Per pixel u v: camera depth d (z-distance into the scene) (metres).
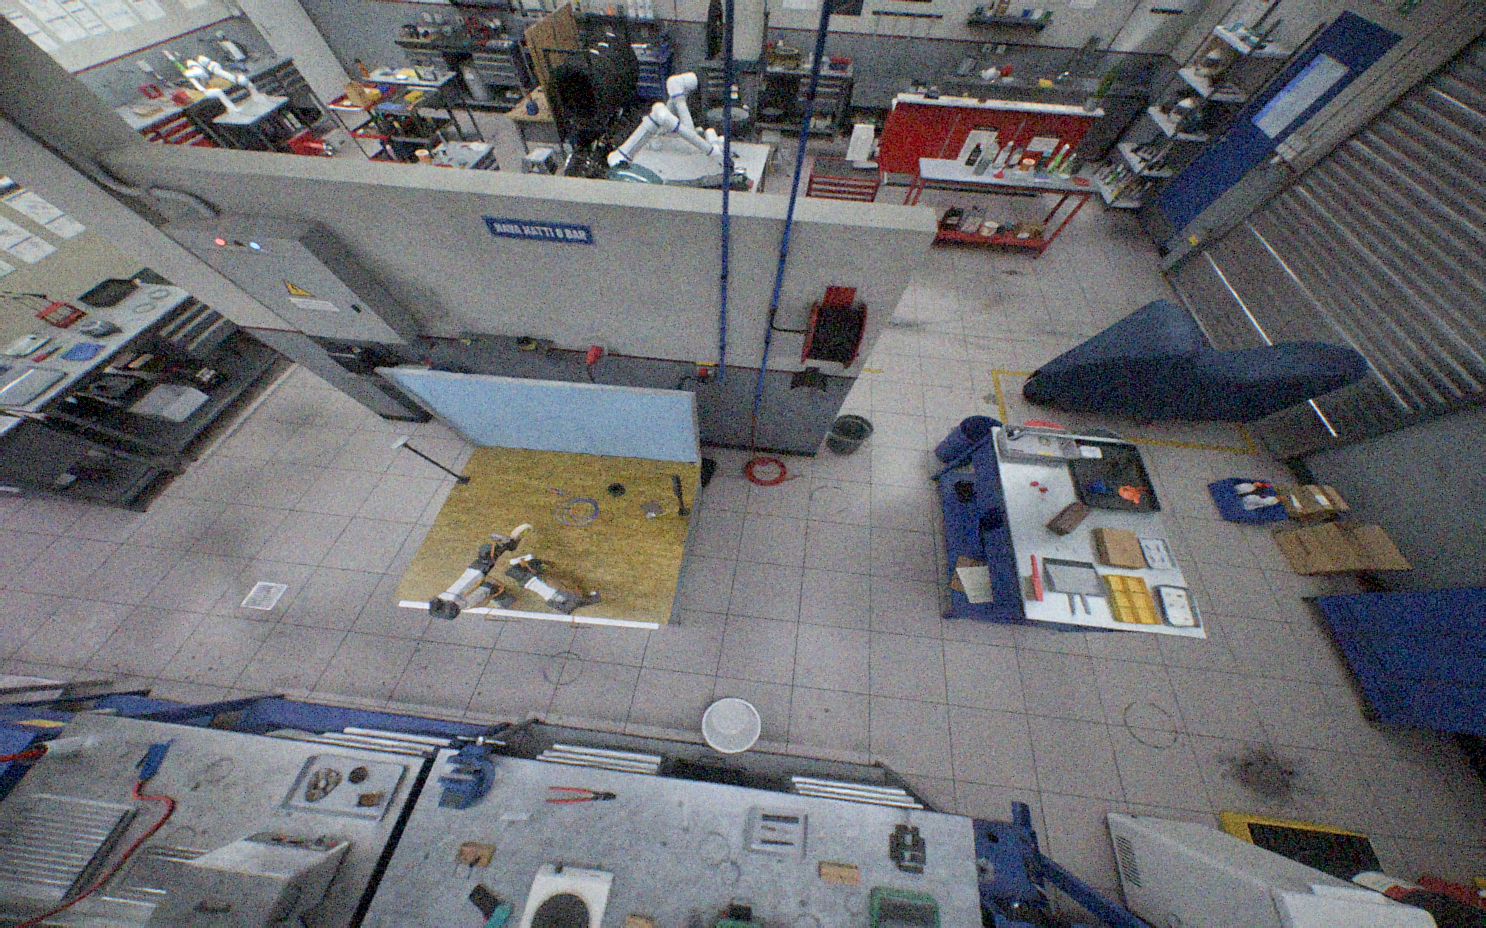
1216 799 2.373
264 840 1.497
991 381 4.015
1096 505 2.339
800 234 1.603
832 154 6.400
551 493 2.463
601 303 2.075
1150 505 2.389
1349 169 3.521
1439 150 3.046
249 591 2.825
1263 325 3.914
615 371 2.628
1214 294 4.398
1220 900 1.753
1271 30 4.000
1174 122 5.018
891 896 1.486
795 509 3.252
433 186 1.606
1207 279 4.500
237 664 2.596
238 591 2.823
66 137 1.588
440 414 2.265
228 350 3.744
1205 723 2.568
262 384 3.759
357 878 1.510
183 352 3.176
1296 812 2.352
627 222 1.638
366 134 5.242
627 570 2.236
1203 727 2.557
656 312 2.091
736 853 1.558
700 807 1.625
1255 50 4.166
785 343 2.202
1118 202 5.639
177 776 1.646
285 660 2.614
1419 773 2.464
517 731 2.216
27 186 1.718
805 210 1.587
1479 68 2.941
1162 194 5.345
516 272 1.945
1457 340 2.800
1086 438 2.636
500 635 2.722
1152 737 2.523
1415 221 3.092
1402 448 2.985
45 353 2.735
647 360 2.480
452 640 2.700
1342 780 2.436
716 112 5.025
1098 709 2.592
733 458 3.482
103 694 2.324
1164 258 4.968
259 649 2.643
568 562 2.250
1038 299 4.689
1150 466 3.551
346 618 2.752
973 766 2.424
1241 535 3.237
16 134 1.508
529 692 2.559
